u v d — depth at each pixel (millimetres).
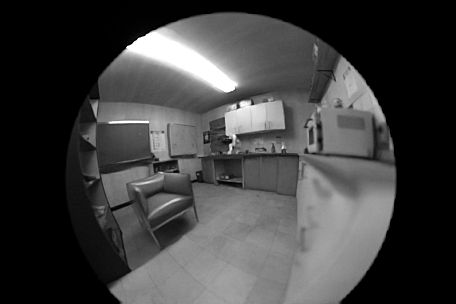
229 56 983
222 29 472
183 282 531
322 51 308
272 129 2104
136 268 526
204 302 392
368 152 312
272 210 1556
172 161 2775
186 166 3308
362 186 101
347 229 127
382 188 69
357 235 108
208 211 1684
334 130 439
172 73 1151
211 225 1316
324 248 203
